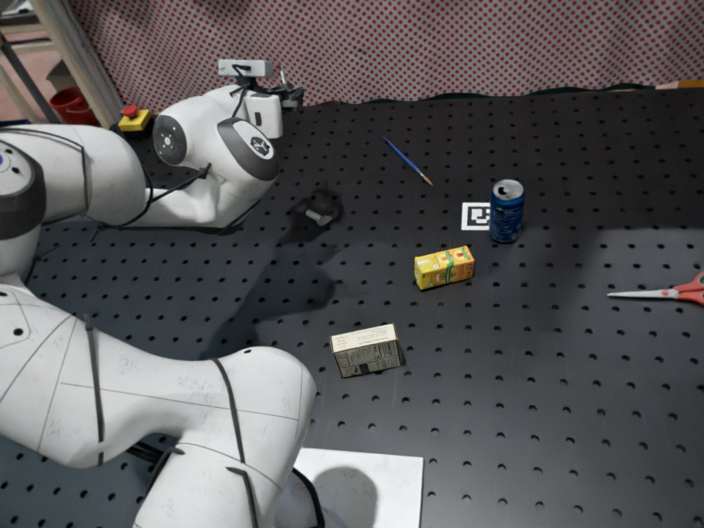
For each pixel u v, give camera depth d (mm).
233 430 483
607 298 984
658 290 970
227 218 844
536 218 1134
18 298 457
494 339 964
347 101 1513
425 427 879
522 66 1360
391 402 916
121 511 864
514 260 1071
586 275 1023
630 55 1331
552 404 872
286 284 1119
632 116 1297
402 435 876
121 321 1121
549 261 1057
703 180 1132
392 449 864
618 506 763
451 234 1140
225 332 1063
